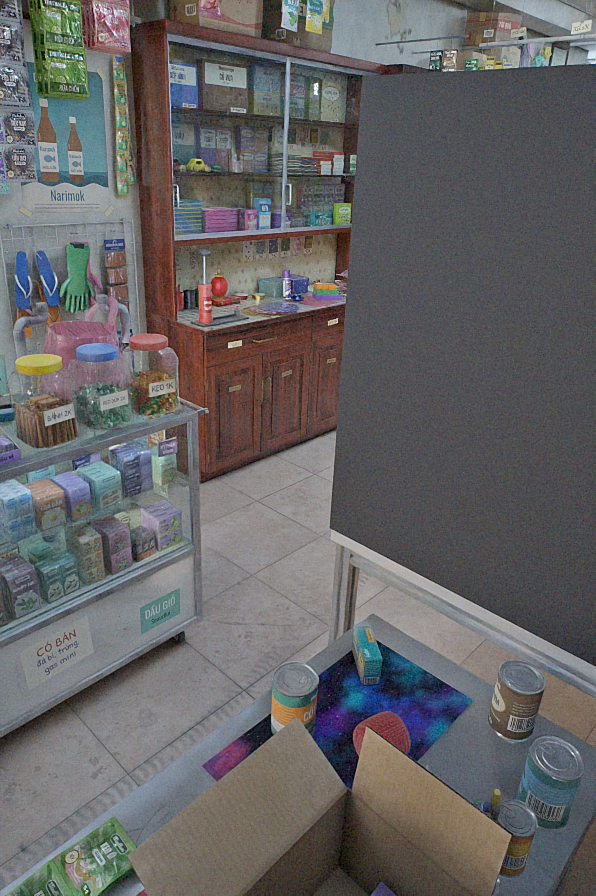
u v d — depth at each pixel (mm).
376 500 1304
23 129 1411
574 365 951
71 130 2787
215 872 685
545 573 1081
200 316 3126
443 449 1156
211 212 3242
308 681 1036
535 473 1043
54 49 1382
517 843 840
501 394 1047
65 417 1672
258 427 3541
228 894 677
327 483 3496
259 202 3494
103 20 1432
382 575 1375
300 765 796
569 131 869
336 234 4236
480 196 980
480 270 1013
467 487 1143
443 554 1223
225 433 3369
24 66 1381
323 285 3761
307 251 4085
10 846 1628
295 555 2858
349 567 1442
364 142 1094
